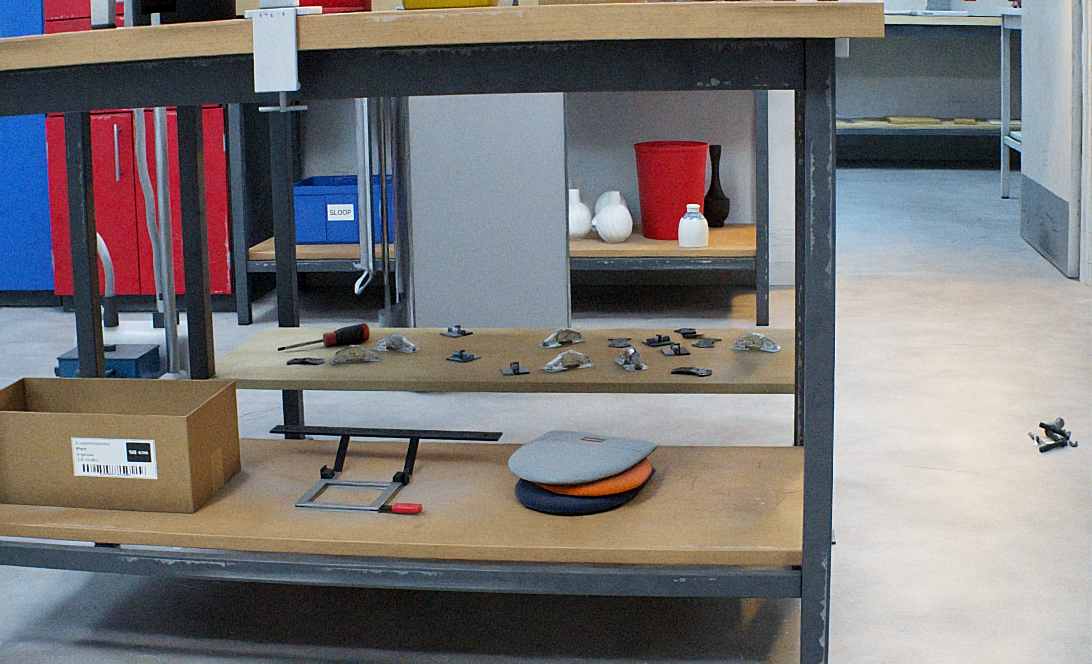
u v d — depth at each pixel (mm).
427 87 1947
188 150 2721
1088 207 4980
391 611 2423
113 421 2217
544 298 3874
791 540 2056
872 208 7029
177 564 2111
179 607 2439
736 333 3054
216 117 4800
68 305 5037
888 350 4144
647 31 1830
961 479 2995
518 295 3856
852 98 9239
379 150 3896
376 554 2101
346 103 5266
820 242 1904
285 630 2348
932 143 9216
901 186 7864
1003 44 7197
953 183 7974
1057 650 2162
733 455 2458
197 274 2759
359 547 2103
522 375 2755
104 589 2515
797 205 2435
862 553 2614
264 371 2836
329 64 1959
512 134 3788
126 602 2458
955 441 3260
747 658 2207
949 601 2378
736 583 2002
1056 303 4724
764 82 1887
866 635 2266
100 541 2160
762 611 2380
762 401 3653
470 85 1939
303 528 2157
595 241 4741
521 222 3828
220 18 2442
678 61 1898
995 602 2361
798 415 2493
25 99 2026
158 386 2435
